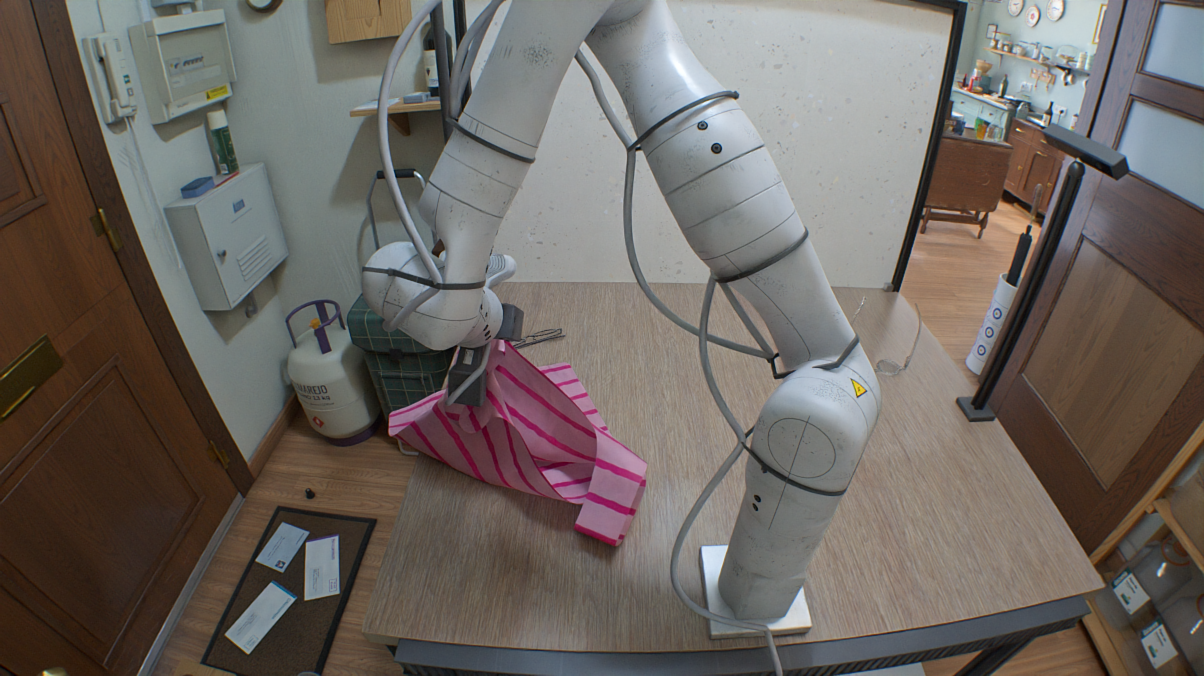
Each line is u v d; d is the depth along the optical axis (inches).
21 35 27.64
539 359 39.54
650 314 44.53
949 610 21.84
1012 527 25.37
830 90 38.31
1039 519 25.53
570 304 45.90
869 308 45.39
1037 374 65.67
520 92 14.53
